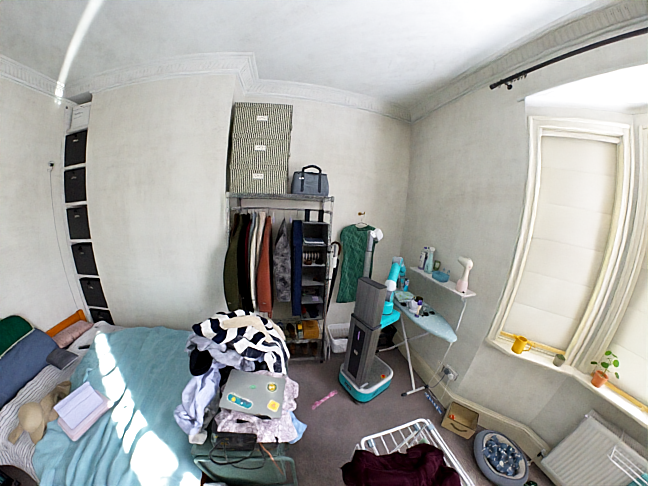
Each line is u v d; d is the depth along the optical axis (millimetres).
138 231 1276
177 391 870
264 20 717
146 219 1275
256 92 1506
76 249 1104
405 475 429
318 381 1712
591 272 599
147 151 1134
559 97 526
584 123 476
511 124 850
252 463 568
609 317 472
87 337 962
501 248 1049
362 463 504
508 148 915
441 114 1477
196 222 1405
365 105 1763
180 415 520
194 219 1395
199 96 1130
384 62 1097
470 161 1256
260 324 1023
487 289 1150
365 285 1314
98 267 1214
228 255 1307
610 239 498
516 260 936
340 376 1623
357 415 1340
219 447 525
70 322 981
